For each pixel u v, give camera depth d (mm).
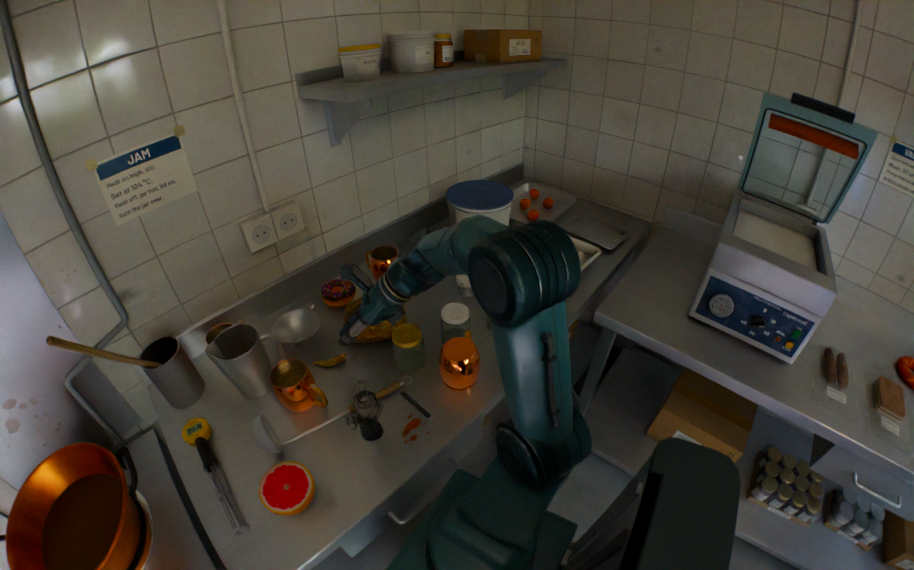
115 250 689
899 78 563
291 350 945
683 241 1315
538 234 350
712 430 1120
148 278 772
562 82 1455
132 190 674
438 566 353
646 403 1471
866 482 545
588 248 1243
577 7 1242
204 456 651
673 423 1220
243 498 612
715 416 1164
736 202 998
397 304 605
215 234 871
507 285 333
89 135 562
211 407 787
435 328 1001
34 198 511
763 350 818
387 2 941
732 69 971
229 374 755
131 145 639
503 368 395
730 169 1135
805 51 763
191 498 597
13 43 360
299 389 740
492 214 1224
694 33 1002
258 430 647
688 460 255
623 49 1210
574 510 1301
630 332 969
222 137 790
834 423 612
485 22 1243
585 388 1233
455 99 1303
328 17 845
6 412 536
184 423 744
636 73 1223
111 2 479
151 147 673
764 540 887
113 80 556
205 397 810
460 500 418
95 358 714
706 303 900
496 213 1228
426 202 1413
